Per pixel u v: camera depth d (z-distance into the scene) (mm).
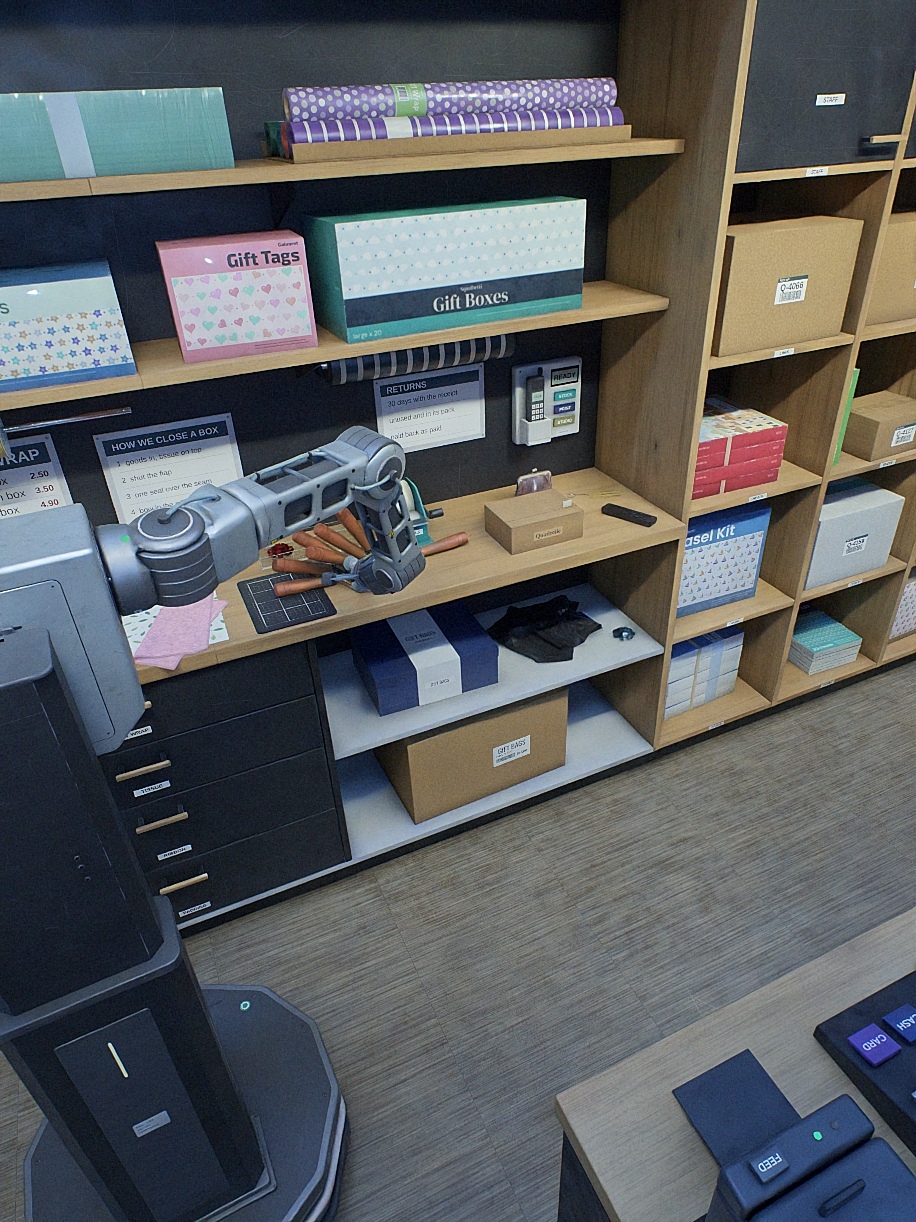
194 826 1840
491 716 2144
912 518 2485
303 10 1510
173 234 1601
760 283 1785
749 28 1468
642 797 2434
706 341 1777
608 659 2207
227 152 1349
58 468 1720
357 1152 1635
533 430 2093
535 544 1914
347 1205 1557
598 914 2091
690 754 2585
